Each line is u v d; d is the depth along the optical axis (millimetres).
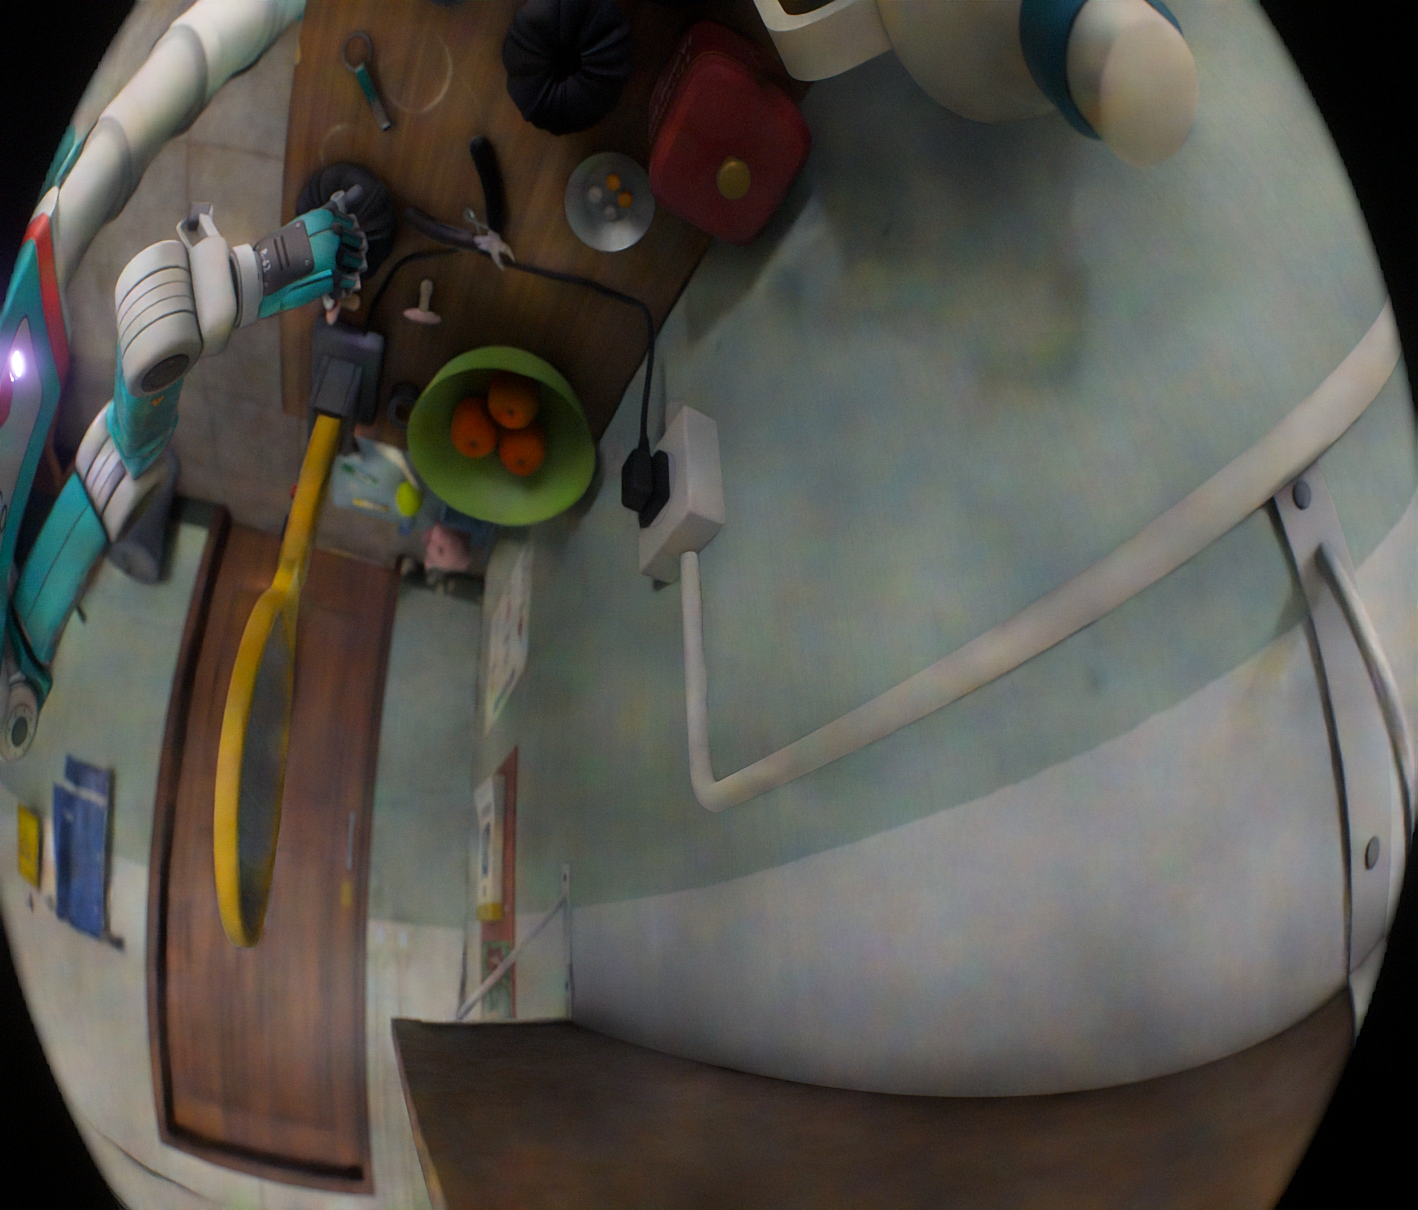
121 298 167
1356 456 78
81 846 987
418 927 1813
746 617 374
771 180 351
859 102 335
